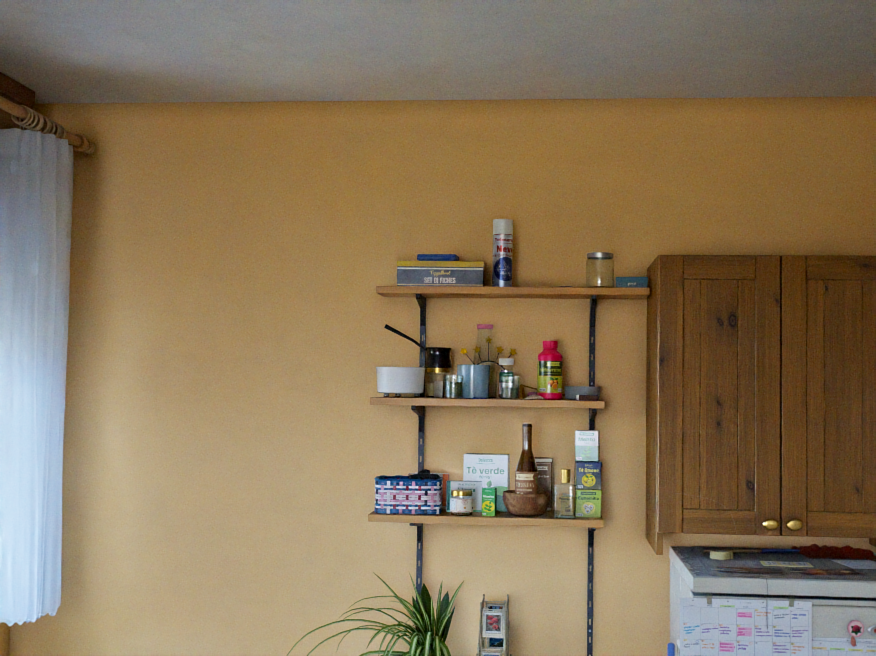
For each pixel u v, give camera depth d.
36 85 3.354
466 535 3.383
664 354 3.001
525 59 3.015
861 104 3.340
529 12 2.636
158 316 3.503
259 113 3.506
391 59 3.033
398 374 3.192
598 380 3.370
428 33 2.804
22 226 3.141
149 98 3.489
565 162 3.412
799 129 3.353
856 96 3.343
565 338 3.385
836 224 3.329
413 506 3.176
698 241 3.364
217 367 3.478
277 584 3.427
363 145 3.471
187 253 3.505
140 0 2.592
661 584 3.323
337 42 2.889
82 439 3.505
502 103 3.438
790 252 3.337
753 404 2.975
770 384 2.972
